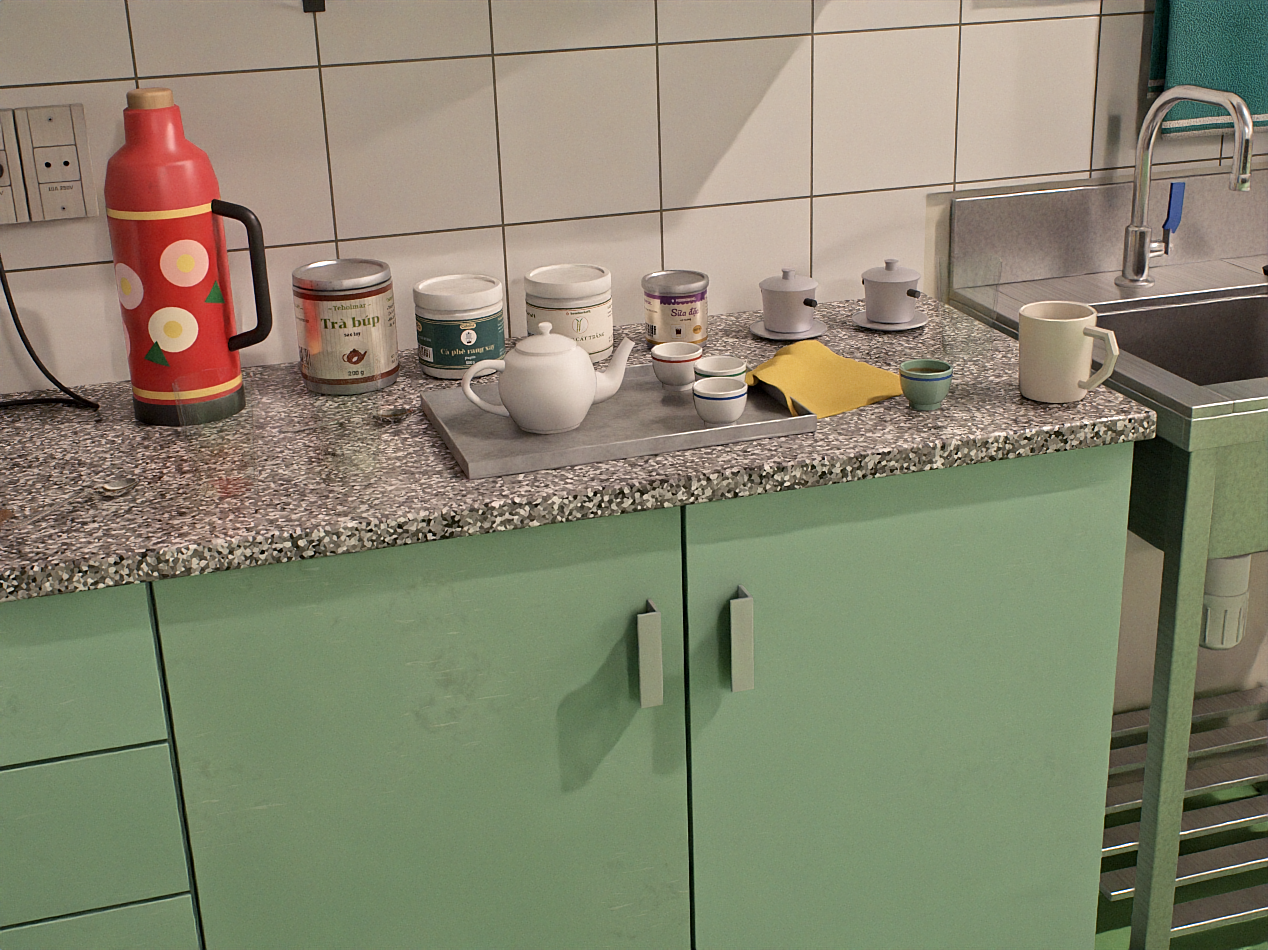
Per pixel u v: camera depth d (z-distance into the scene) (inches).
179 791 61.79
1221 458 71.76
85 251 73.47
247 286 76.05
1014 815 72.97
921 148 83.64
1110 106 85.98
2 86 70.28
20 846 59.81
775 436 65.64
